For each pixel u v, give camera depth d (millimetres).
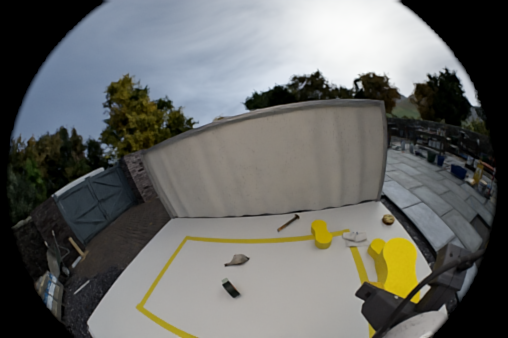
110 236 2139
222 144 774
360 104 511
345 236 547
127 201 3613
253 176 830
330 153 673
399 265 113
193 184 938
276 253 604
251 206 927
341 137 620
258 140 717
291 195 841
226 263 593
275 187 824
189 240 815
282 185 814
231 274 531
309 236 650
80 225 1706
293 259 544
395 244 153
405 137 4793
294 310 311
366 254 419
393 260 129
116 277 1029
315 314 271
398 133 5517
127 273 514
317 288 372
